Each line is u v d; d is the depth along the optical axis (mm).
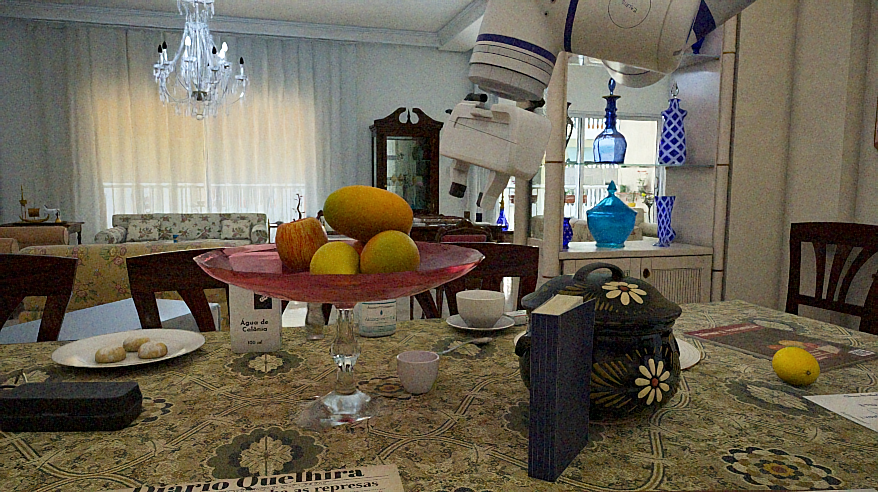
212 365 1003
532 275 1641
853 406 830
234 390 884
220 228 6926
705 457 676
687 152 2957
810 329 1272
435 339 1176
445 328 1264
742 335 1196
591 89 8647
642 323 706
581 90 8605
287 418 780
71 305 3490
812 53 2720
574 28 658
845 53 2566
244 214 7031
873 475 636
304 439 717
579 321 652
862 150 2606
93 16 6648
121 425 740
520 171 647
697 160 2890
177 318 2491
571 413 651
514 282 2918
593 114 8759
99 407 730
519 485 611
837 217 2620
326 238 863
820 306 2555
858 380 944
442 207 8211
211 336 1177
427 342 1154
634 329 712
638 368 716
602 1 635
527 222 2883
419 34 7612
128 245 3585
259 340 1076
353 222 793
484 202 698
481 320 1201
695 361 1027
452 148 777
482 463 659
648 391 715
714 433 741
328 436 726
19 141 6764
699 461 666
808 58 2741
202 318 1404
